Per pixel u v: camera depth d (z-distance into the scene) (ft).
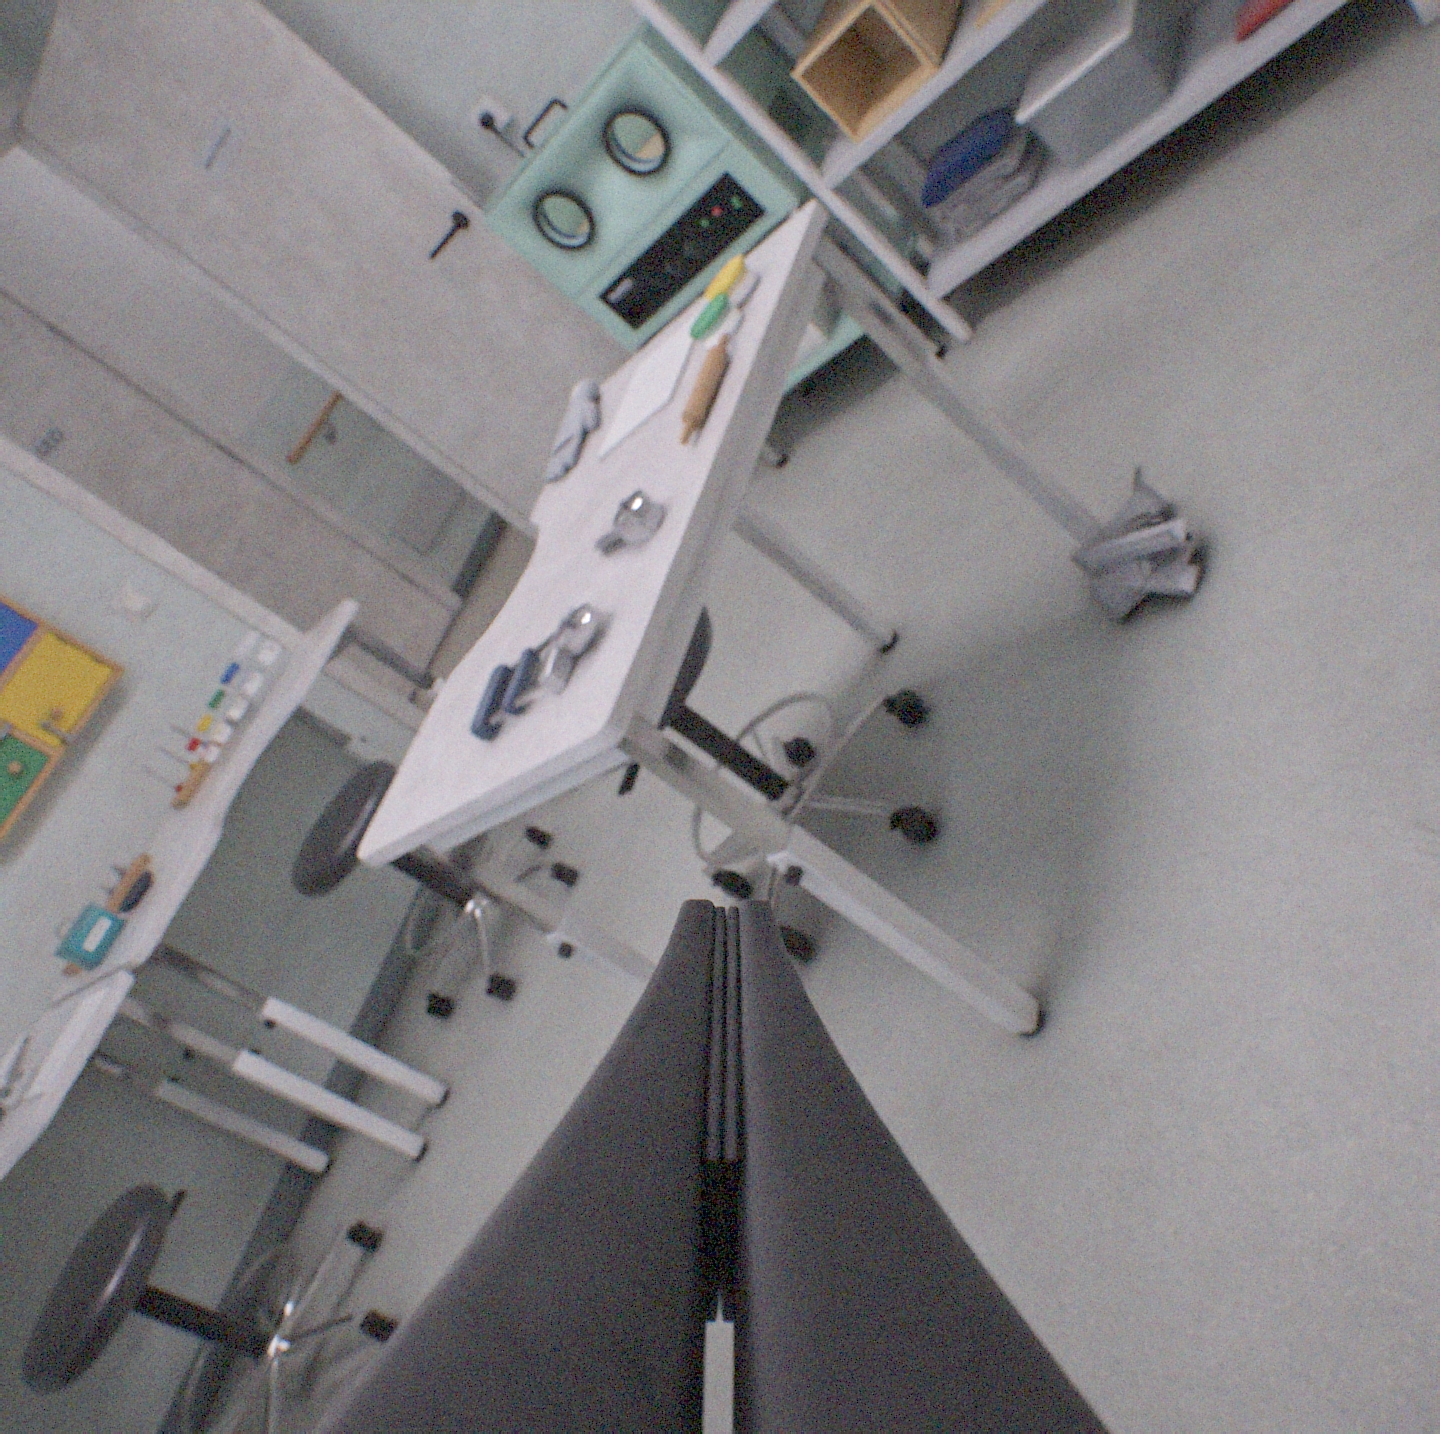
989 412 6.804
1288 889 4.964
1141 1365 4.343
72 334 16.113
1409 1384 3.737
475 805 5.022
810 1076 0.349
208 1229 9.986
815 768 7.424
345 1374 8.357
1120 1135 4.906
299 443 17.403
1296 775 5.248
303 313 12.651
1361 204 7.213
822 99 9.154
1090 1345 4.521
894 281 10.408
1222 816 5.416
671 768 4.642
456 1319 0.269
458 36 10.821
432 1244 8.458
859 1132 0.327
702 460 5.219
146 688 10.951
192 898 10.655
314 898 11.301
